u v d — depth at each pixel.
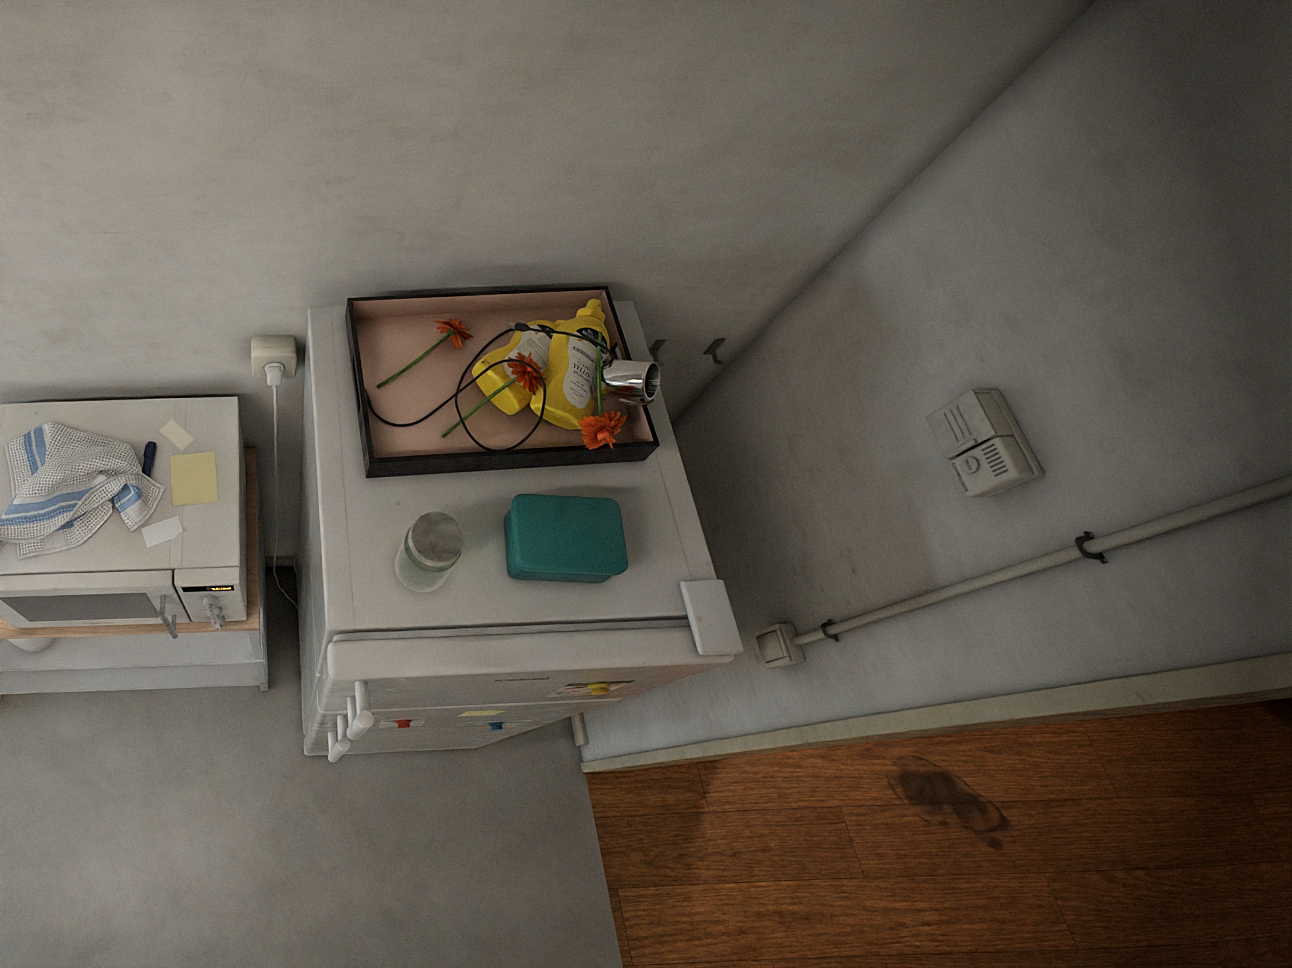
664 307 1.277
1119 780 2.239
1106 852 2.154
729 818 2.174
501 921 2.053
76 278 1.149
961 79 0.886
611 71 0.855
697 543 1.001
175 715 2.282
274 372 1.305
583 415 1.019
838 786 2.217
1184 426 0.739
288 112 0.889
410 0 0.769
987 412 0.903
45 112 0.874
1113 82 0.791
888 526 1.089
